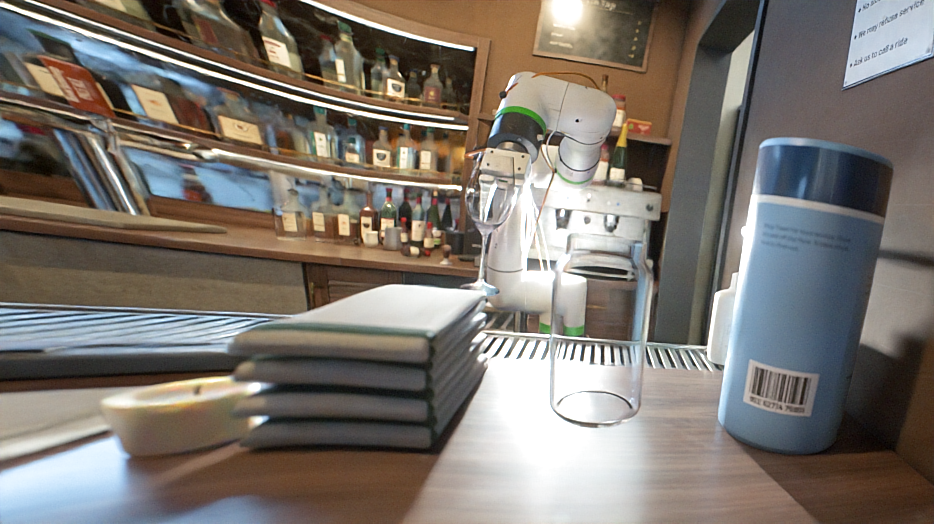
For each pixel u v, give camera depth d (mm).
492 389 411
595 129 813
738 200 1030
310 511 210
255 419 262
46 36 1551
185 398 245
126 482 224
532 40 2077
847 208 355
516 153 697
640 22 2240
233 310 1475
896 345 460
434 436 295
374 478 243
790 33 804
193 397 246
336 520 207
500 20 1988
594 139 853
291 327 241
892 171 380
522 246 1229
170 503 211
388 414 266
